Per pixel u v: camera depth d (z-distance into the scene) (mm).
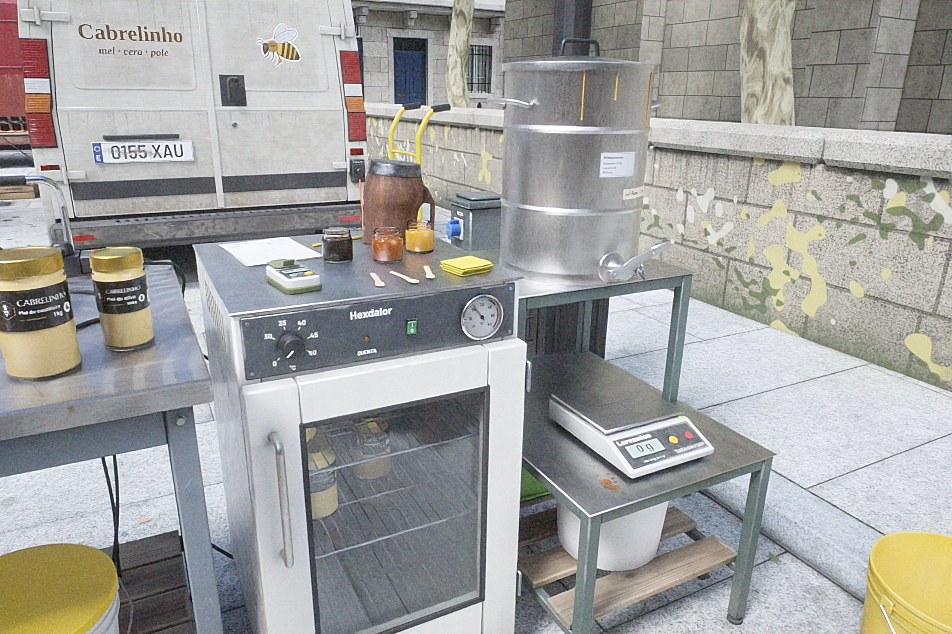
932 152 2524
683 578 1491
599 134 1363
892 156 2659
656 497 1304
